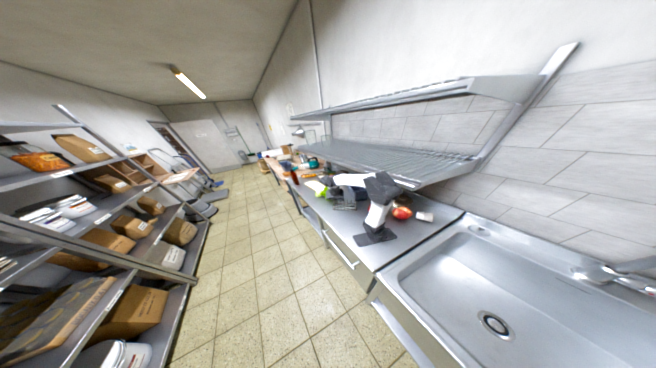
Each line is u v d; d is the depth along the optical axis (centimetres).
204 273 132.5
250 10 95.9
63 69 135.6
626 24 27.1
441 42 48.2
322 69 103.4
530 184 45.9
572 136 36.3
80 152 99.8
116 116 196.1
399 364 72.2
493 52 40.7
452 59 47.9
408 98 62.2
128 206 144.6
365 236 63.8
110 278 79.2
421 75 56.9
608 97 30.9
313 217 164.6
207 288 119.4
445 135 58.9
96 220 82.0
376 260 53.8
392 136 80.0
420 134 67.0
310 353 79.3
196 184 310.8
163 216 141.3
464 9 41.4
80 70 141.1
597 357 41.1
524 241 52.3
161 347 82.4
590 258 41.8
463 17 42.2
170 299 106.2
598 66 30.7
